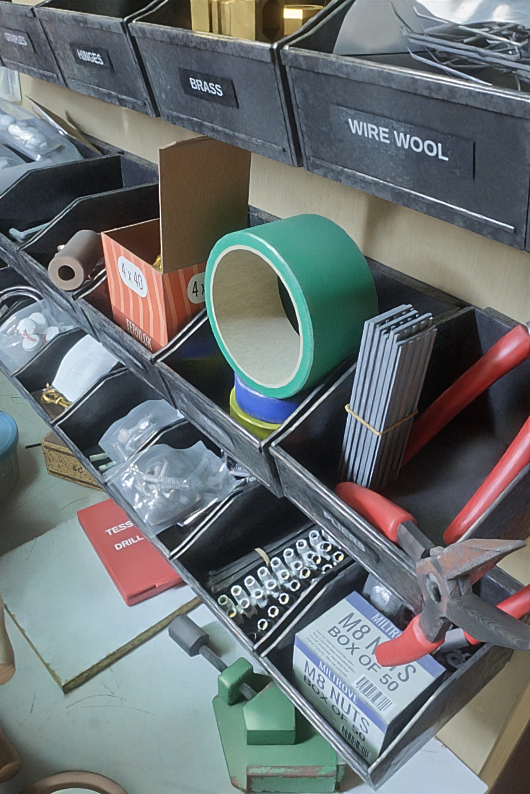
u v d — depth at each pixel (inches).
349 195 17.20
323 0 13.20
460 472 14.54
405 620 19.21
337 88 8.19
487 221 7.57
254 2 9.23
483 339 14.87
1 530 30.73
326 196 17.88
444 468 14.61
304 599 17.26
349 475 13.56
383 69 7.35
